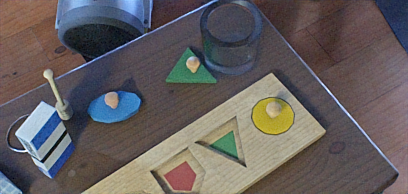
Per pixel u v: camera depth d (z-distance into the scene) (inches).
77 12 59.71
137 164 30.62
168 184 30.30
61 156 30.70
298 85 33.49
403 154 63.70
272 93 32.67
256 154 30.69
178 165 30.86
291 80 33.69
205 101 33.14
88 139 32.10
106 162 31.31
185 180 30.37
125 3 61.22
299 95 33.13
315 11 74.79
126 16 60.51
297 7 75.25
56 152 30.01
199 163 30.88
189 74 33.76
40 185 30.73
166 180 30.42
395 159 63.42
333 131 31.84
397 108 66.79
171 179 30.43
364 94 67.94
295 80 33.68
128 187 29.95
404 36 71.91
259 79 33.81
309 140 31.02
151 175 30.26
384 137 64.88
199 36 35.62
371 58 70.61
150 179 30.14
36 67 71.61
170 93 33.50
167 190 30.12
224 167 30.36
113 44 64.55
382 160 30.82
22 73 71.20
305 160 30.97
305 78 33.73
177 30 35.93
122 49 35.30
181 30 35.92
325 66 70.22
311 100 32.93
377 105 67.09
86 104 33.30
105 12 59.42
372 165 30.69
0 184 29.83
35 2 77.25
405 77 68.99
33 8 76.70
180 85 33.77
